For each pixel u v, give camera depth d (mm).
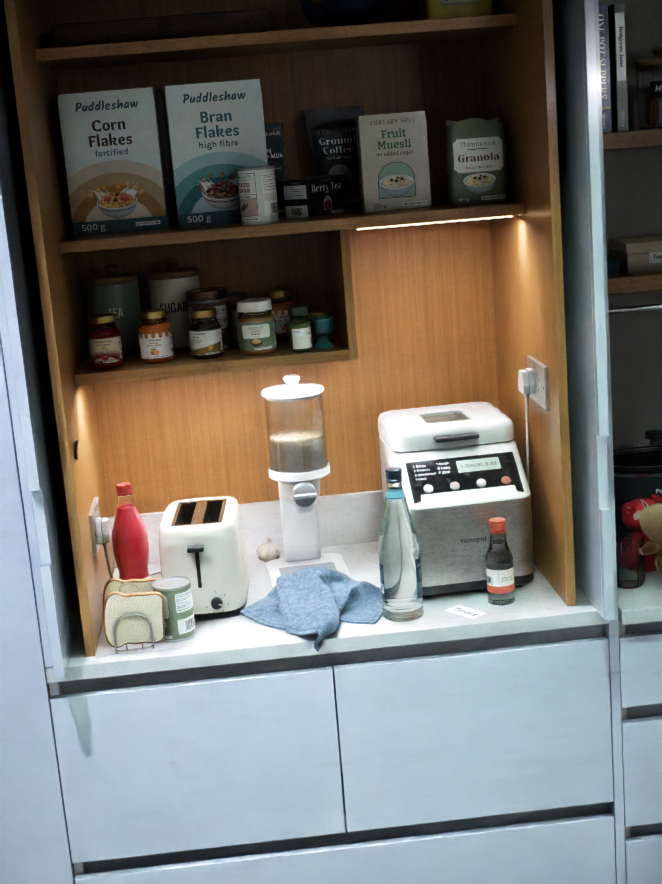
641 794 2701
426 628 2580
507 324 2940
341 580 2779
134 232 2710
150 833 2626
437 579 2709
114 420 3038
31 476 2378
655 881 2747
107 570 2939
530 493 2717
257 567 3024
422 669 2600
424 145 2723
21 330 2347
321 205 2760
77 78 2870
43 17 2718
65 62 2626
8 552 2478
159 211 2704
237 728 2594
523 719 2642
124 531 2683
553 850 2711
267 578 2944
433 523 2682
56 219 2617
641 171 3030
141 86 2886
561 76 2475
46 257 2411
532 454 2815
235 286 2996
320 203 2756
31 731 2558
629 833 2742
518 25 2574
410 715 2619
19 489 2455
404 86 2934
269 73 2903
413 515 2681
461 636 2588
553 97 2417
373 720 2615
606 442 2478
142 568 2711
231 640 2598
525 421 2852
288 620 2621
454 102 2951
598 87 2388
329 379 3061
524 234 2694
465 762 2652
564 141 2498
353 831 2663
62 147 2845
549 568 2757
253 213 2638
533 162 2560
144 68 2878
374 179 2728
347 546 3124
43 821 2600
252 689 2579
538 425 2733
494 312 3061
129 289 2849
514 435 2979
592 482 2533
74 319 2765
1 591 2493
